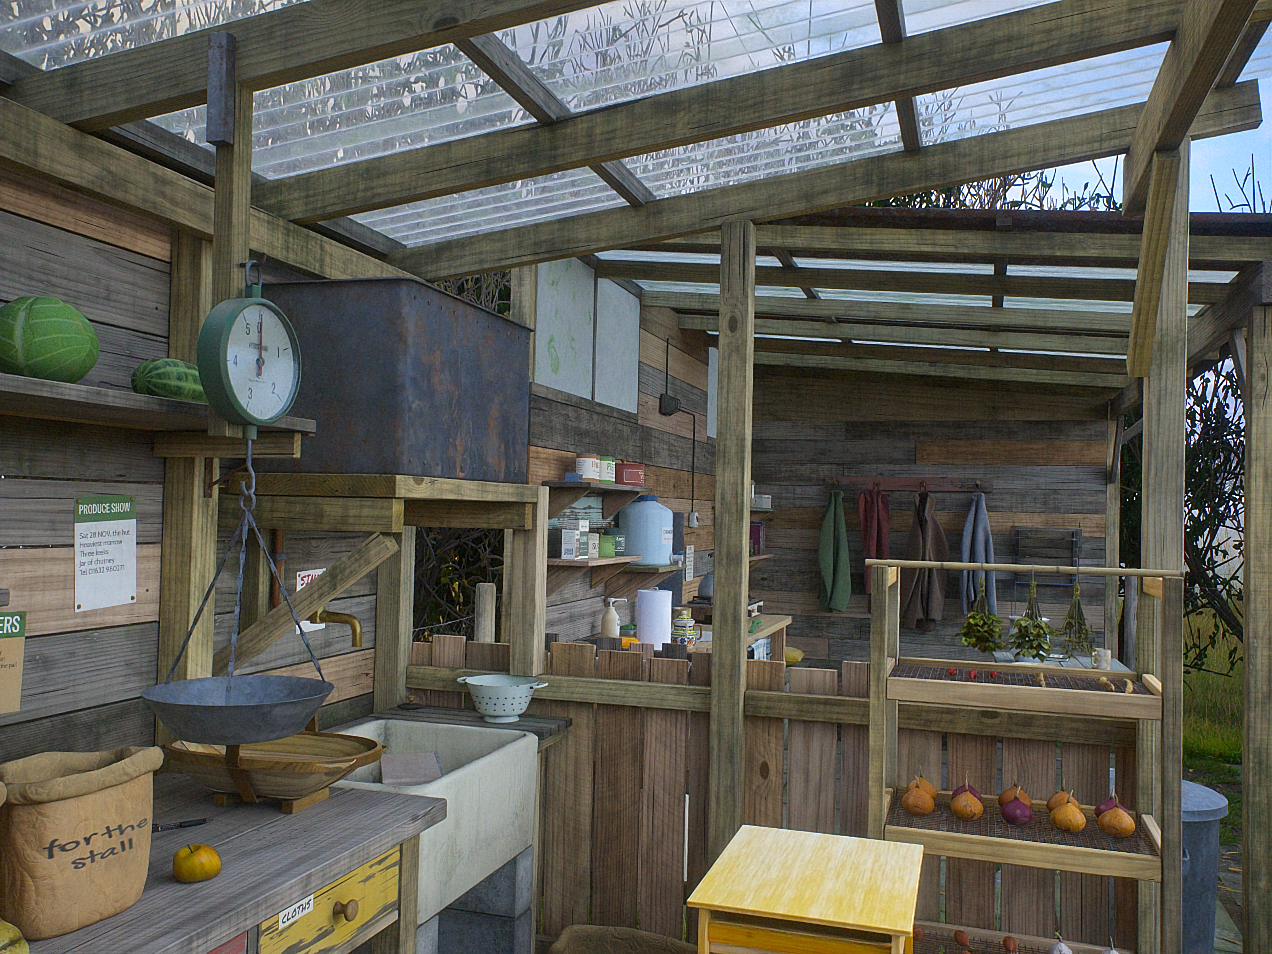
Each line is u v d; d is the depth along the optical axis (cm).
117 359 207.8
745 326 268.1
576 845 285.7
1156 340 240.2
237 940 151.9
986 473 689.1
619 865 282.0
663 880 278.3
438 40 164.7
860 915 174.3
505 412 265.6
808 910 175.8
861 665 264.8
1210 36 160.0
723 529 268.3
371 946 195.7
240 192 173.1
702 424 613.2
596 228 282.3
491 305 651.6
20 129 172.5
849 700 261.8
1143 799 236.2
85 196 200.2
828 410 720.4
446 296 235.6
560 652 288.6
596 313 441.8
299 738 207.4
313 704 167.4
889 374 710.5
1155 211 212.8
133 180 194.9
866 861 201.5
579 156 218.6
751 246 270.0
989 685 214.8
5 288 184.3
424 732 269.6
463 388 243.9
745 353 267.9
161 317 218.6
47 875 132.8
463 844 223.8
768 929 179.2
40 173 177.8
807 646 719.9
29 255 188.8
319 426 225.0
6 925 118.0
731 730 266.3
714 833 266.9
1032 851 211.5
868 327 531.0
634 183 270.0
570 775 286.7
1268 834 308.7
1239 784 595.2
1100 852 208.0
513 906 252.7
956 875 256.9
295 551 262.1
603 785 283.9
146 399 167.6
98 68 180.1
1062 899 249.9
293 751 206.0
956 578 692.8
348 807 194.1
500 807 240.7
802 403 725.8
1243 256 315.1
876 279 407.6
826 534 701.7
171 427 205.6
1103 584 666.9
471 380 247.7
